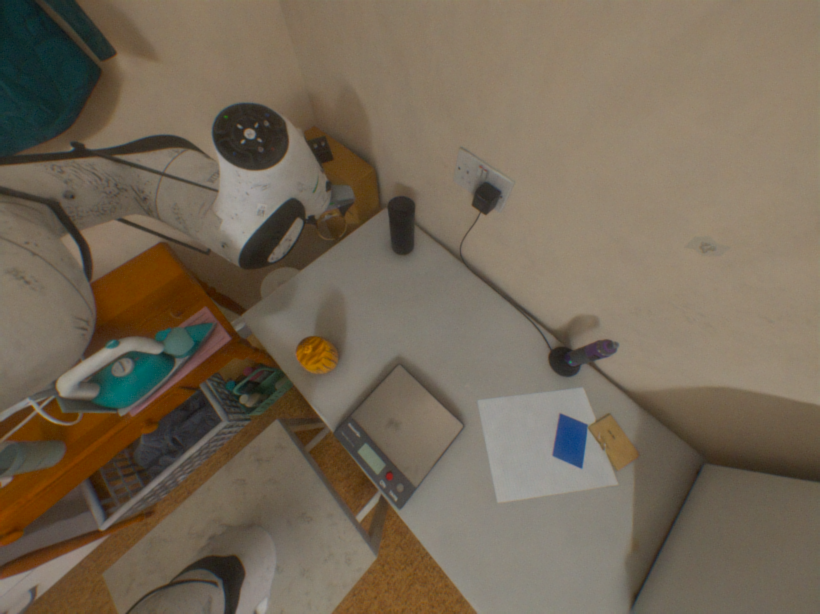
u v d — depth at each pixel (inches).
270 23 27.11
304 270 31.39
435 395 26.07
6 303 4.98
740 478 20.68
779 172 11.20
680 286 17.05
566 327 27.92
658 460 24.08
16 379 5.28
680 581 18.89
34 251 5.62
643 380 24.96
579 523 22.21
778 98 10.06
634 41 11.67
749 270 14.04
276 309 29.43
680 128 12.42
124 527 40.63
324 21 23.92
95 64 20.11
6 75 16.97
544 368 27.20
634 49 11.83
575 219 19.18
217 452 49.03
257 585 19.34
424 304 29.85
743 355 17.08
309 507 22.77
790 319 14.16
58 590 41.47
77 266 6.59
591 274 21.31
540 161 18.21
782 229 12.21
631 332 22.27
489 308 29.74
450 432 23.63
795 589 14.72
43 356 5.58
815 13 8.57
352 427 23.94
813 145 10.19
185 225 11.61
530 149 18.16
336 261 31.92
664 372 22.56
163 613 13.55
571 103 14.79
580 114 14.83
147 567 21.14
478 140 20.62
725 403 20.32
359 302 29.86
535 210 21.11
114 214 10.17
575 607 20.19
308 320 28.96
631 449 24.25
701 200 13.57
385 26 19.89
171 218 11.59
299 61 30.76
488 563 21.15
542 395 26.15
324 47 26.17
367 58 23.18
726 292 15.45
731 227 13.43
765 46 9.55
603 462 23.89
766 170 11.41
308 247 53.46
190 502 22.83
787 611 14.38
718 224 13.71
